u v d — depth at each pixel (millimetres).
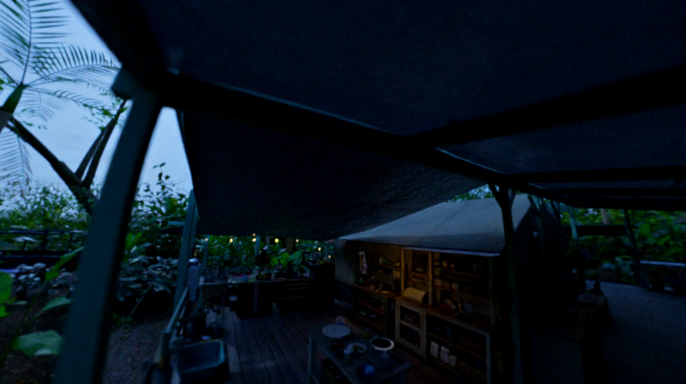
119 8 420
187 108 859
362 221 4105
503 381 1937
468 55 571
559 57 520
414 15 453
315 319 3894
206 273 3962
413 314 3053
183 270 2263
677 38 404
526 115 868
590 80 624
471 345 2103
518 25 435
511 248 2220
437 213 4965
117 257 614
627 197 3277
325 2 445
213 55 731
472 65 617
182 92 846
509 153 1543
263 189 2209
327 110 1176
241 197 2403
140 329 3131
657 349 2340
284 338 3120
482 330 1984
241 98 985
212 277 3944
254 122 1010
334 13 478
